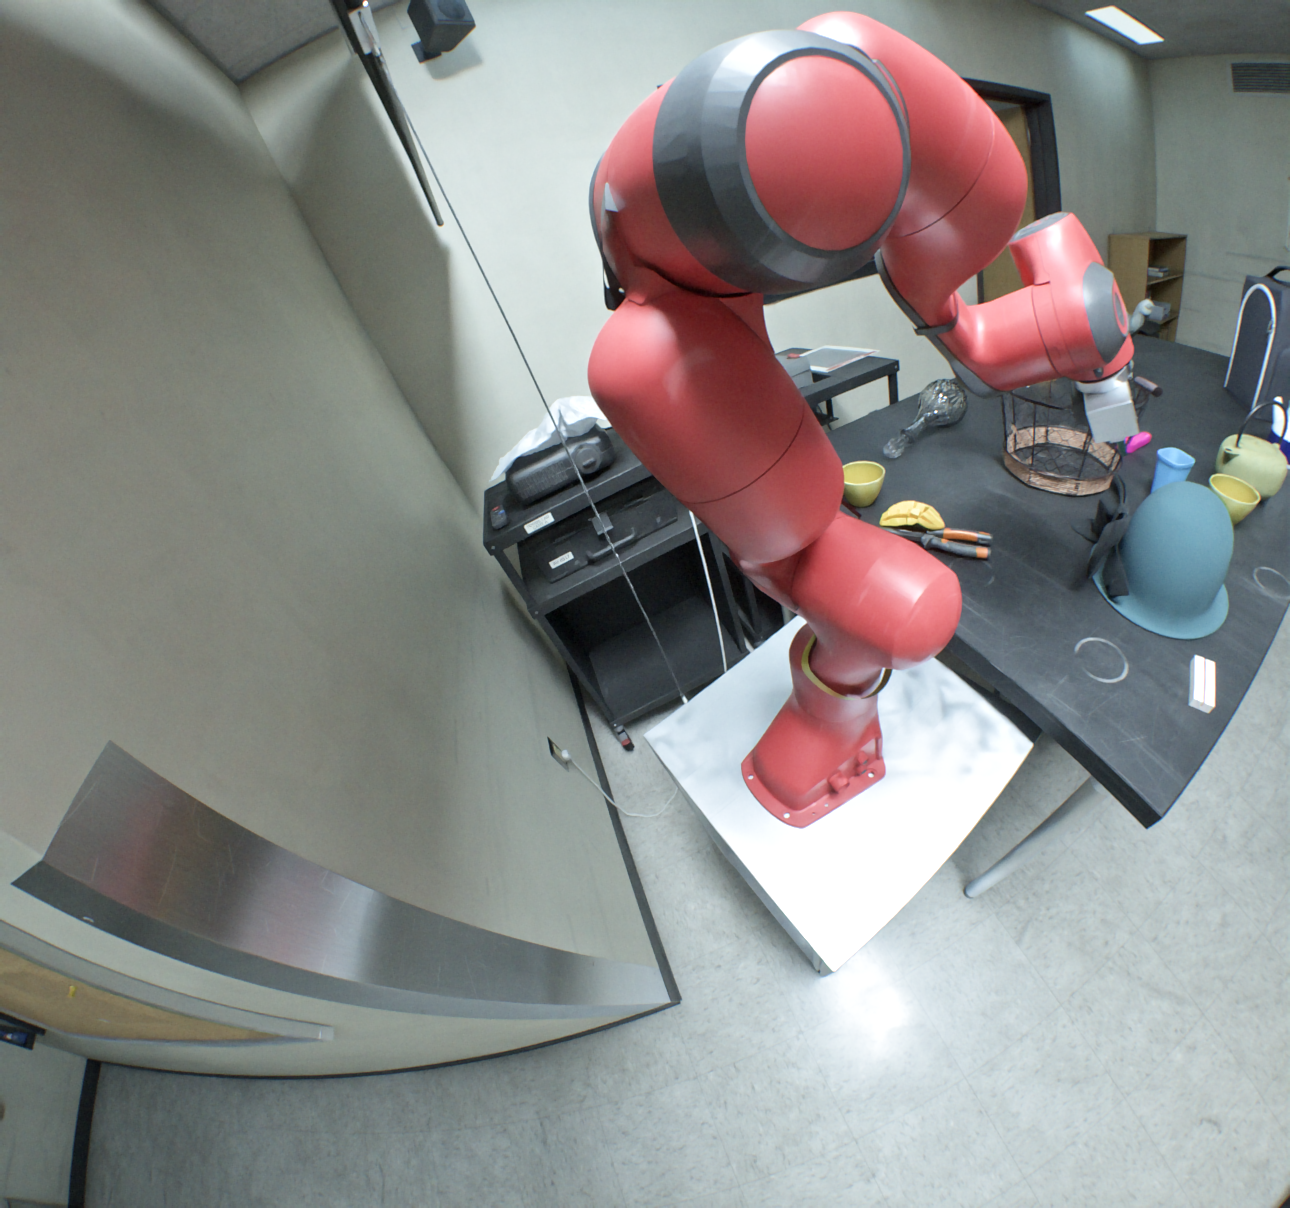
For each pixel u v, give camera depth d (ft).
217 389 1.358
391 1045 1.736
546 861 2.499
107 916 0.464
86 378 0.702
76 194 0.554
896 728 1.849
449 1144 2.382
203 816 0.745
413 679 2.151
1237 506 1.186
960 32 2.775
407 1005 1.127
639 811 4.754
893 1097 1.938
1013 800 3.205
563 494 3.609
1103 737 1.148
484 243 3.818
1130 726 1.110
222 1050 1.507
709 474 0.764
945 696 1.849
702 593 6.075
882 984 2.635
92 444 0.718
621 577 5.767
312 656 1.461
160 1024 0.893
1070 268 0.727
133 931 0.513
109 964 0.589
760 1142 2.006
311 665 1.433
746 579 4.771
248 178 1.964
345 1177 2.051
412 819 1.564
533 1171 2.133
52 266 0.528
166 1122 2.211
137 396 0.910
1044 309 0.813
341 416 2.591
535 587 4.201
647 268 0.590
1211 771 2.210
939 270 0.684
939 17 2.638
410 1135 2.463
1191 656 1.106
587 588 3.982
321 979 0.824
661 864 4.194
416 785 1.716
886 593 0.963
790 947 3.162
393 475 3.167
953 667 4.502
